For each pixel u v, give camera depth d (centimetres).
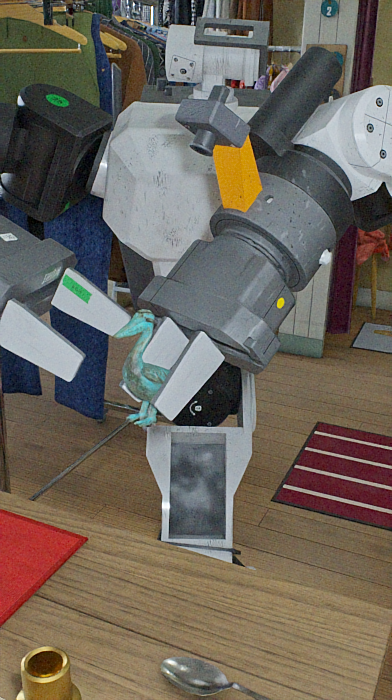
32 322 43.5
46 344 43.8
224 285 47.0
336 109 49.7
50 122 83.3
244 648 69.2
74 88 161.0
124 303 425.0
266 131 48.7
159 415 263.0
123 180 84.1
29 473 238.4
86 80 158.2
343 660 68.0
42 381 313.7
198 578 79.2
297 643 70.1
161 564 81.3
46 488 206.3
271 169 48.8
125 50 168.4
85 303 51.1
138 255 91.0
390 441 270.6
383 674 159.4
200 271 49.1
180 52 80.1
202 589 77.4
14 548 82.3
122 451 256.0
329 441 268.8
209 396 105.5
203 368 47.7
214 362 48.3
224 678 64.1
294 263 48.4
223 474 104.8
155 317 53.1
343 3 298.5
